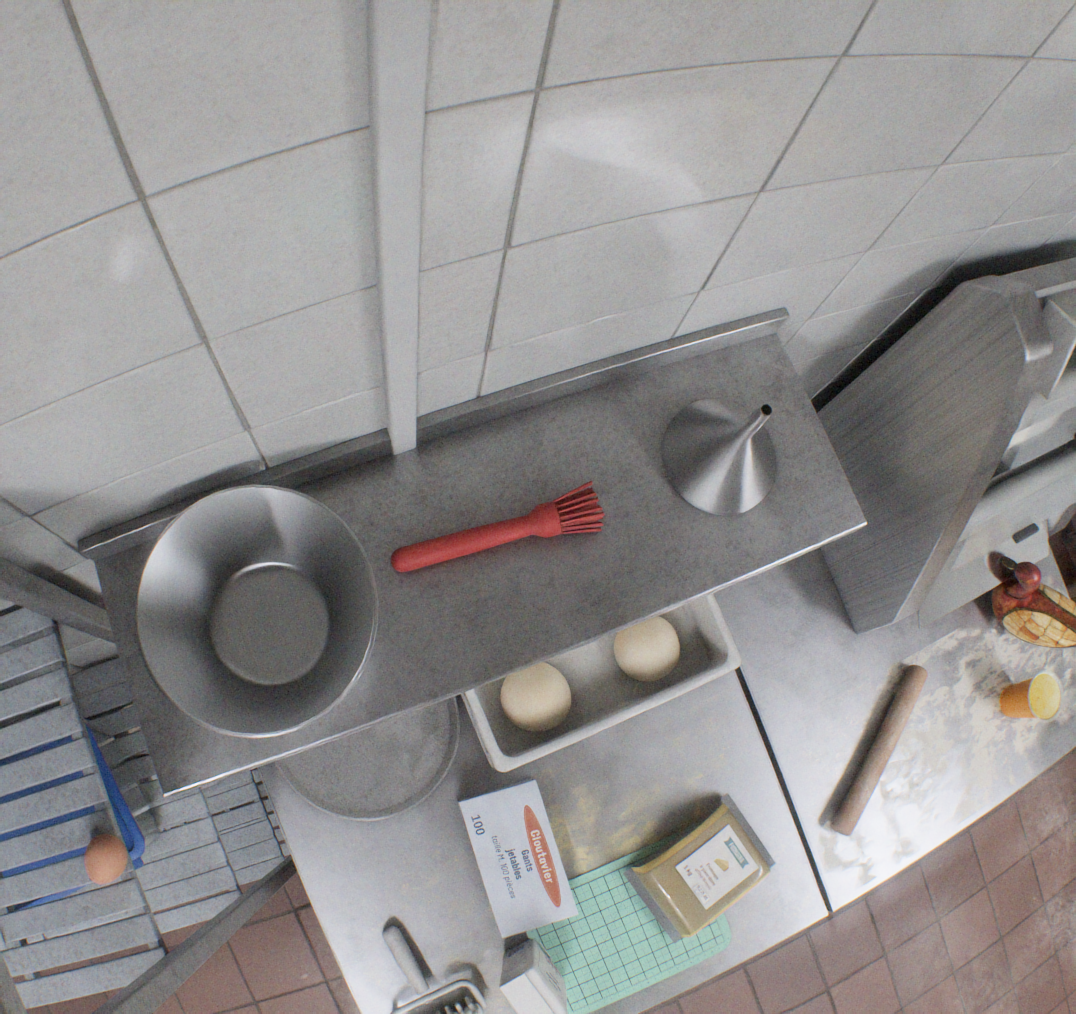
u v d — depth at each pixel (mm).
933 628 1402
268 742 701
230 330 486
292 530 703
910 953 2078
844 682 1353
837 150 544
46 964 660
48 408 466
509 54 350
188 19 254
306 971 1871
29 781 707
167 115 298
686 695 1312
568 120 418
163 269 399
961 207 726
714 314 789
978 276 983
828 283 816
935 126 546
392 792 1196
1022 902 2158
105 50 248
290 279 463
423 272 521
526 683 1226
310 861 1169
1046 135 611
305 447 714
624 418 823
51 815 702
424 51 311
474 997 1147
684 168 508
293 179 379
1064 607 1312
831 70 443
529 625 759
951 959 2087
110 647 1070
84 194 317
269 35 282
